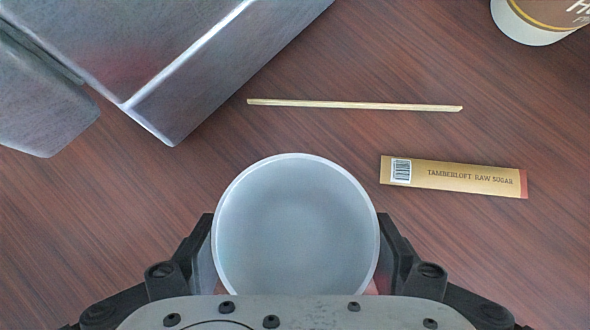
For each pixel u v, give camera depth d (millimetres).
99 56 110
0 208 204
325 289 168
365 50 227
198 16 132
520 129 212
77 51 103
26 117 106
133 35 115
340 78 222
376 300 93
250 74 201
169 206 203
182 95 163
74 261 197
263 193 185
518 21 211
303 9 193
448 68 223
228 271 148
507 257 194
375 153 210
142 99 143
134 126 216
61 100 111
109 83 122
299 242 190
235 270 157
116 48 113
